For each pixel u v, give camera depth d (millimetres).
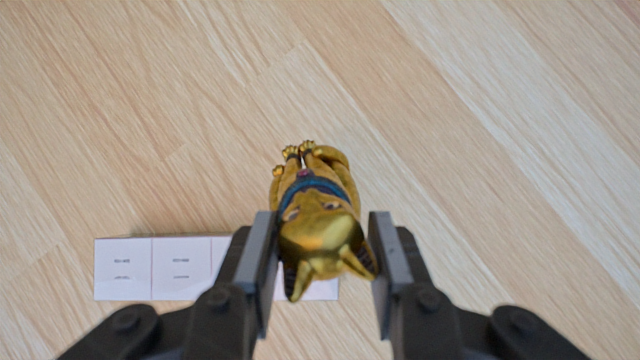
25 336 251
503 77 227
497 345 70
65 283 250
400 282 83
